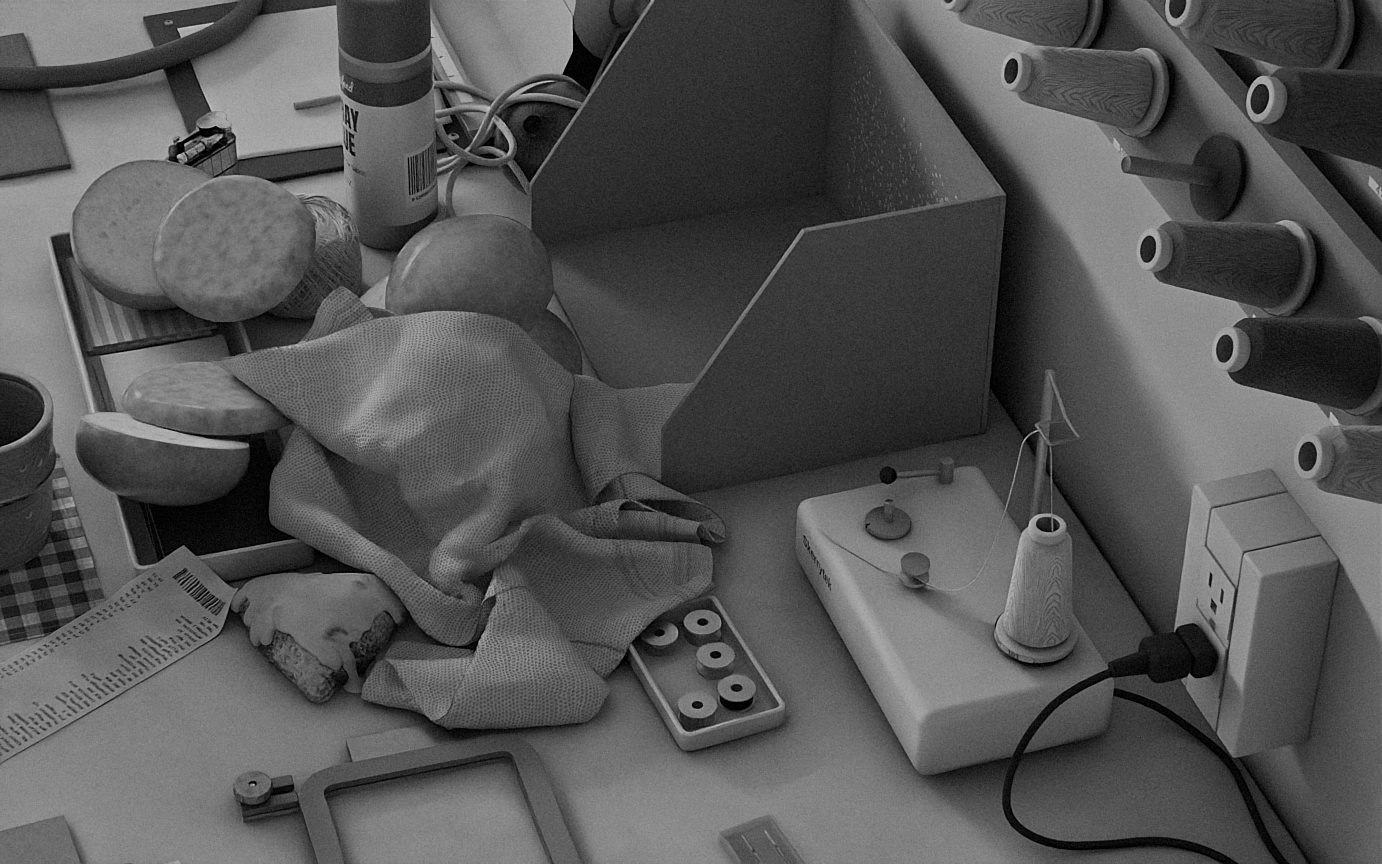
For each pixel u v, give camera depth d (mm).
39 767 1765
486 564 1847
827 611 1851
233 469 1873
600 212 2133
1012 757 1694
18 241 2135
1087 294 1871
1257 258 1499
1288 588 1633
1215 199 1582
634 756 1778
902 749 1785
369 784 1755
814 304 1893
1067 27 1675
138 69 2272
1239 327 1441
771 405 1927
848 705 1811
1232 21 1412
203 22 2335
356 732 1789
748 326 1887
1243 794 1758
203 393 1924
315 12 2346
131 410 1914
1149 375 1811
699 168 2137
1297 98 1353
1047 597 1739
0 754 1772
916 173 2011
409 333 1903
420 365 1883
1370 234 1500
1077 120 1838
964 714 1738
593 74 2290
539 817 1730
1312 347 1437
